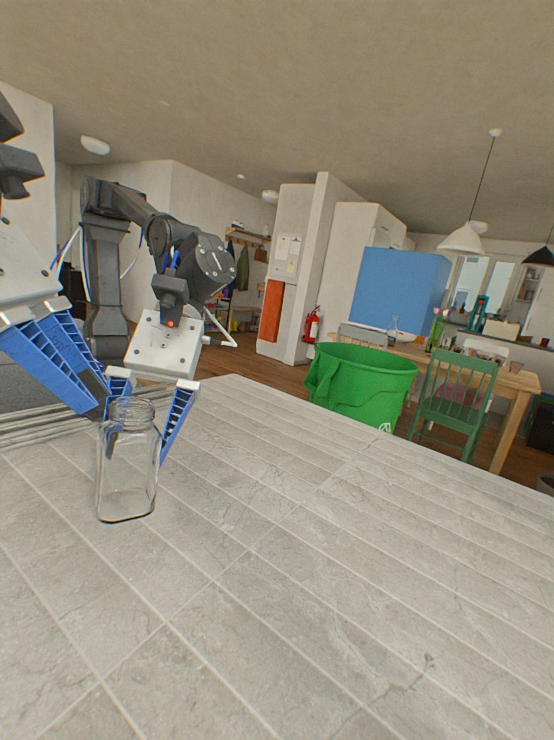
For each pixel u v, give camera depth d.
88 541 0.413
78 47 2.329
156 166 4.774
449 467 0.773
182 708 0.276
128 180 5.186
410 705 0.306
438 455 0.824
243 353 4.805
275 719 0.280
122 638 0.317
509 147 2.608
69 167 6.061
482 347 3.243
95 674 0.288
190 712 0.275
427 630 0.378
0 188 0.241
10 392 1.037
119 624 0.329
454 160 3.010
